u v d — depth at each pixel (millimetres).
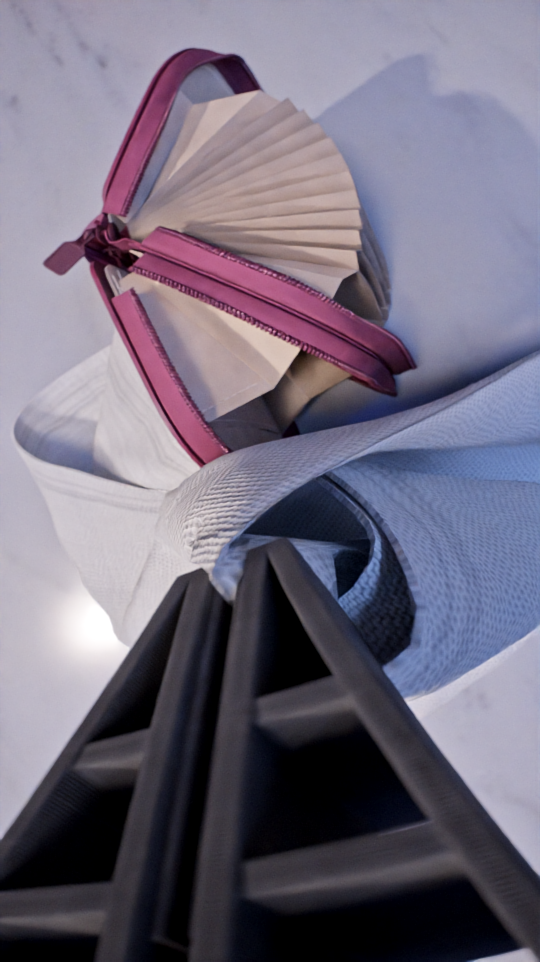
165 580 262
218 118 174
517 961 274
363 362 181
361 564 105
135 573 285
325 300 167
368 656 56
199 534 79
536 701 266
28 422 285
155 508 254
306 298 166
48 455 293
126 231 196
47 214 293
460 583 90
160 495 243
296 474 91
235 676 51
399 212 264
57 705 307
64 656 305
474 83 253
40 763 312
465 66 253
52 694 307
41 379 298
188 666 55
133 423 249
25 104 293
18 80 293
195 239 166
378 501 102
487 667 263
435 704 267
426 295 265
